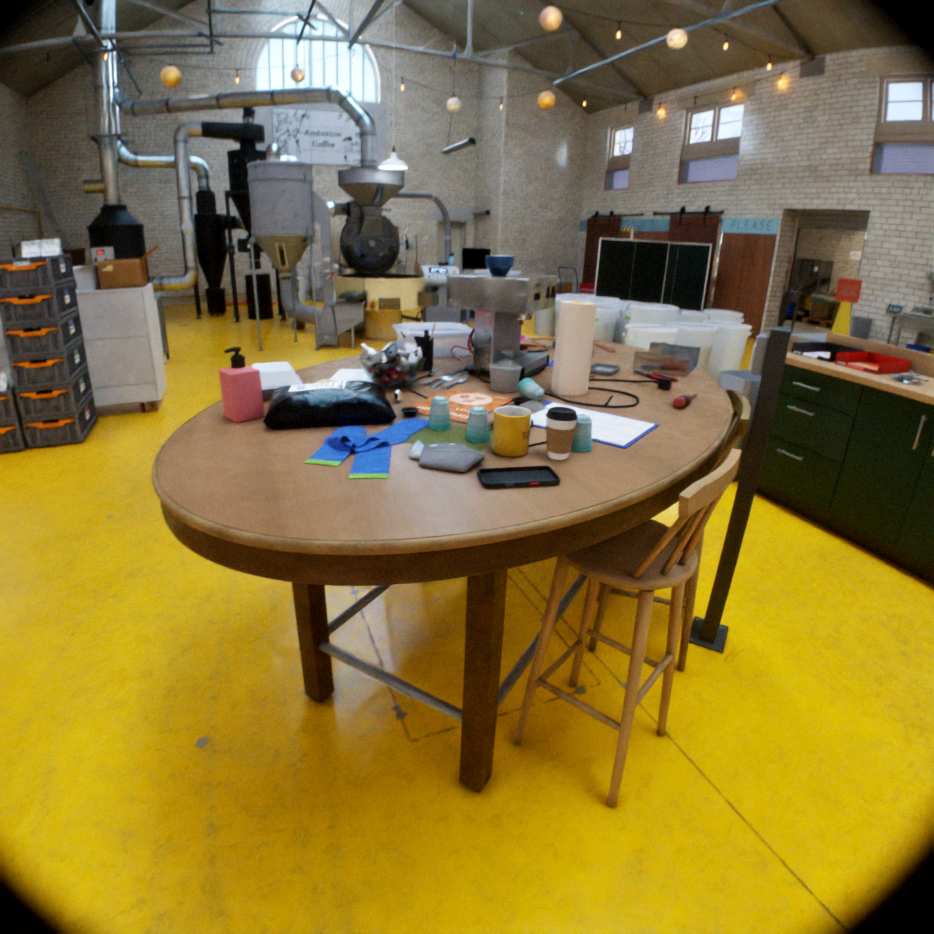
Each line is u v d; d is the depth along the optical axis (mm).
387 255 8819
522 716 1573
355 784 1478
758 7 6118
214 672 1861
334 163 12865
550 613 1431
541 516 912
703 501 1088
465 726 1387
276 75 11884
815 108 7738
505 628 2135
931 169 6493
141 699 1719
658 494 1075
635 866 1256
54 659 1852
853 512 2706
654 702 1780
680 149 10562
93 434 4123
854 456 2672
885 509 2538
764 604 2286
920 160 6606
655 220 11545
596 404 1543
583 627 1711
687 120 10329
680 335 5745
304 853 1278
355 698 1782
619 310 7207
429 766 1544
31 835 1215
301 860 1260
